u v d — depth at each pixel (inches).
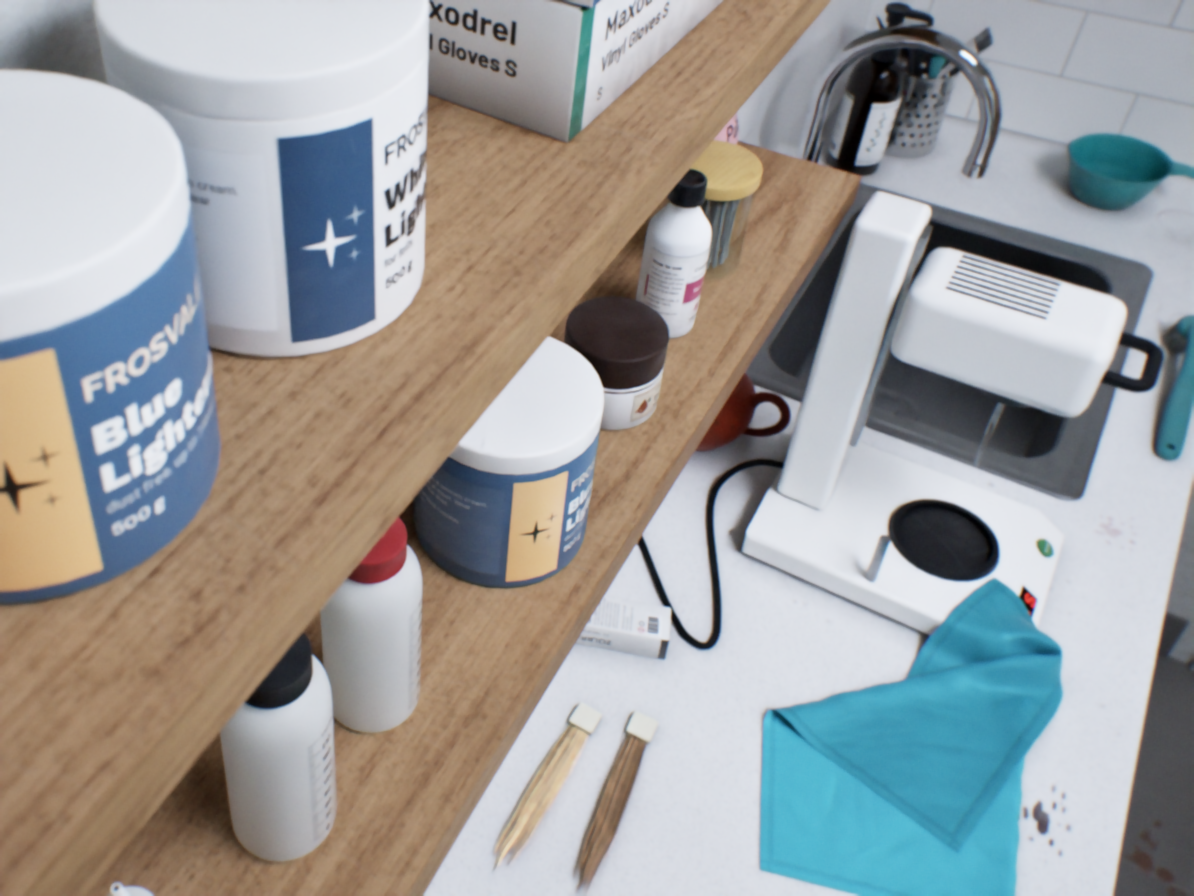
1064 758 45.88
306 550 16.18
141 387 14.34
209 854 26.39
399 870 26.21
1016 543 51.48
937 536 51.51
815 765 45.11
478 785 27.94
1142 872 81.79
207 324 18.72
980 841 43.30
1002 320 42.95
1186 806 85.28
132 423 14.49
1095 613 50.72
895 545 51.03
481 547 30.70
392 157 17.69
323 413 18.11
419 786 27.59
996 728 46.42
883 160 75.60
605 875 41.90
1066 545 53.28
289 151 16.62
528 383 30.46
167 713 14.37
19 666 14.81
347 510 16.71
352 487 17.03
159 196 13.82
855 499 52.96
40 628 15.21
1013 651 47.90
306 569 15.96
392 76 16.88
